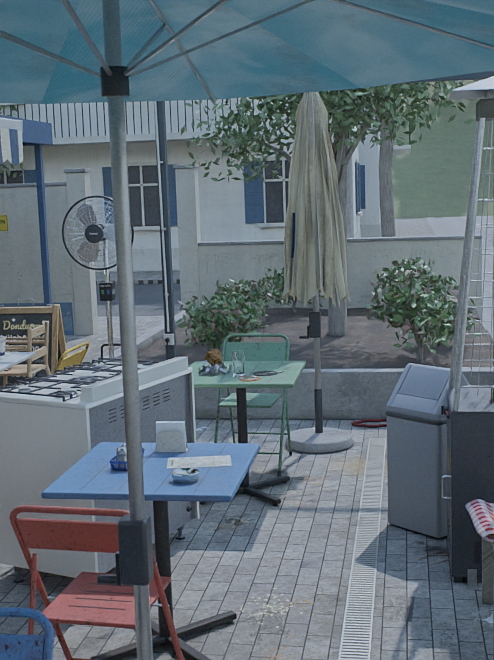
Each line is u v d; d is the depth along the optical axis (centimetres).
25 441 437.4
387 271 1120.8
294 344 930.8
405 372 512.6
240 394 569.3
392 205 1967.6
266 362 596.5
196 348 927.2
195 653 373.7
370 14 269.1
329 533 508.4
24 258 1246.7
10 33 288.6
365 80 321.2
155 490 349.9
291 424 743.0
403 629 396.6
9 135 642.4
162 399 477.0
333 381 748.6
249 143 946.6
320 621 406.4
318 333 667.5
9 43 295.3
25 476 440.4
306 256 647.3
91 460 391.9
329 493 574.2
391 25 274.7
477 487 431.9
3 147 632.2
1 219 1243.5
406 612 411.8
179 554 486.4
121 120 243.0
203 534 513.3
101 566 437.4
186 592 440.3
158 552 383.4
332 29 282.2
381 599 425.8
